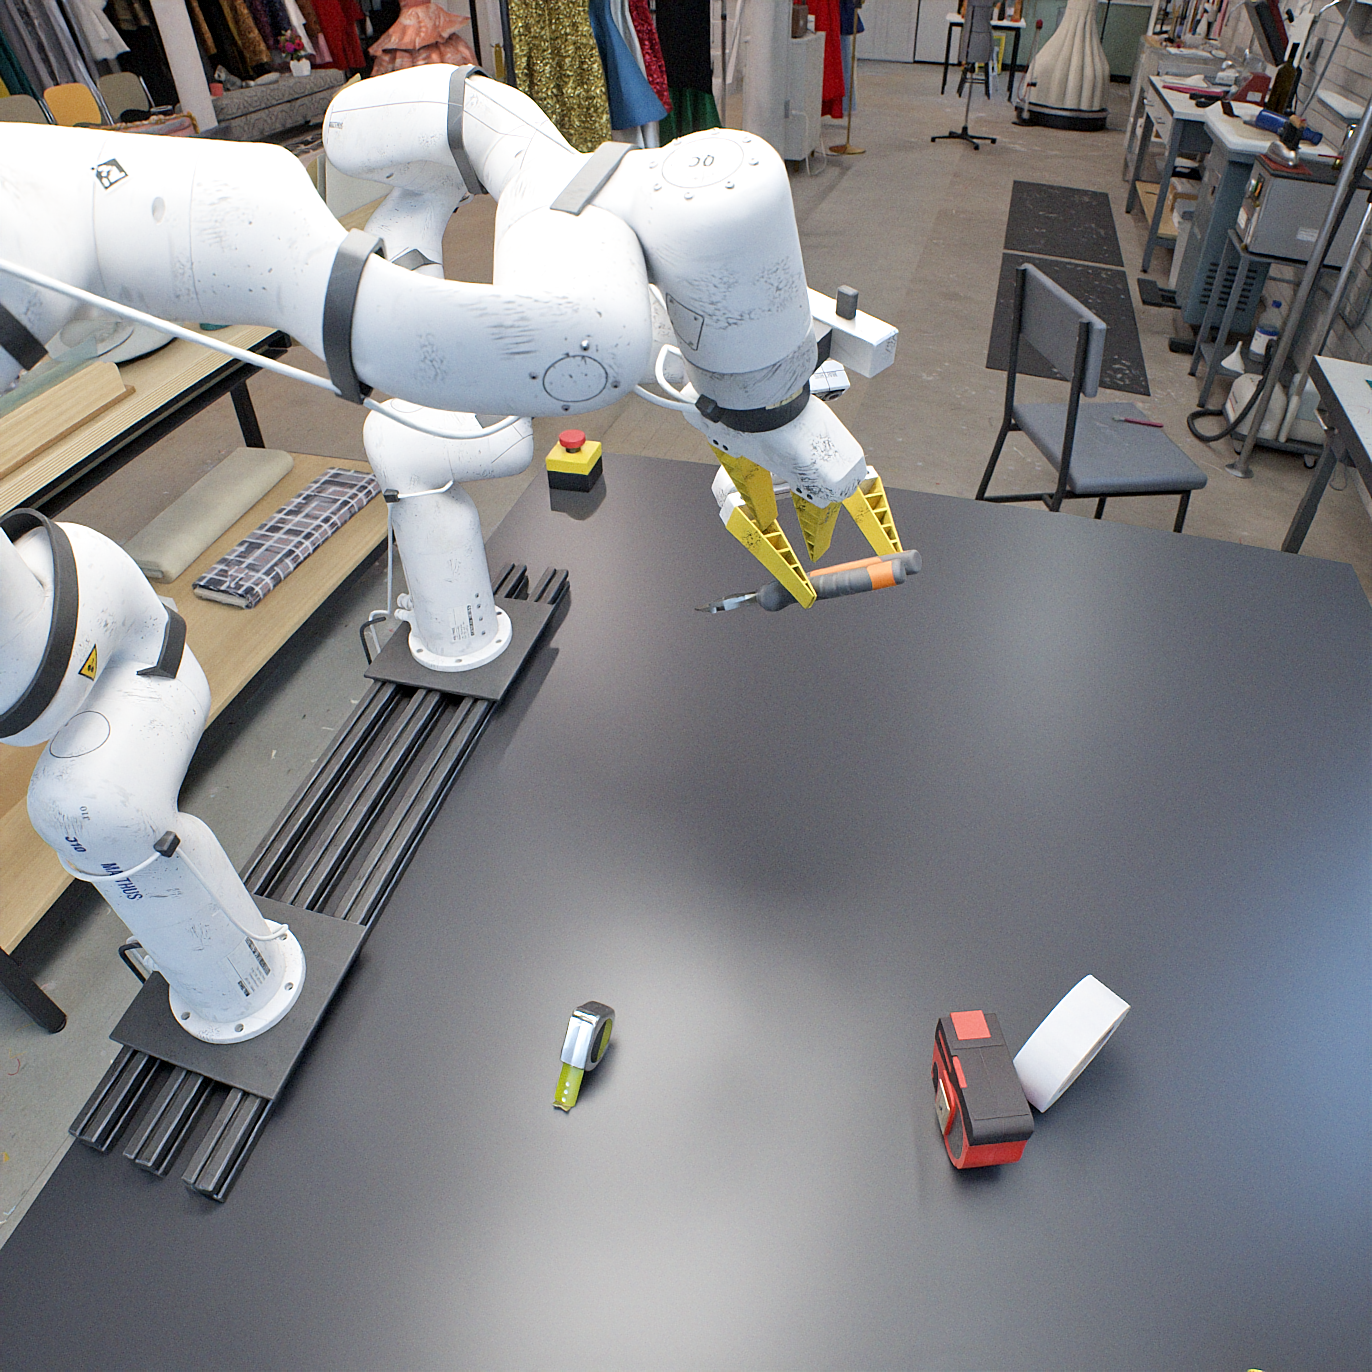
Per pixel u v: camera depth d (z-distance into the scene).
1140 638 1.184
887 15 10.534
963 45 6.370
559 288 0.384
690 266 0.421
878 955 0.853
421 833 0.948
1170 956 0.839
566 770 1.026
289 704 2.190
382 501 2.402
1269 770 1.010
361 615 2.438
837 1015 0.809
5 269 0.307
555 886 0.914
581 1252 0.661
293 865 0.930
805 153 6.007
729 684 1.125
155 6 6.076
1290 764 1.016
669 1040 0.794
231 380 1.744
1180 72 4.943
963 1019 0.732
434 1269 0.649
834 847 0.946
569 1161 0.715
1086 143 7.205
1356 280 3.166
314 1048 0.783
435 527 0.975
